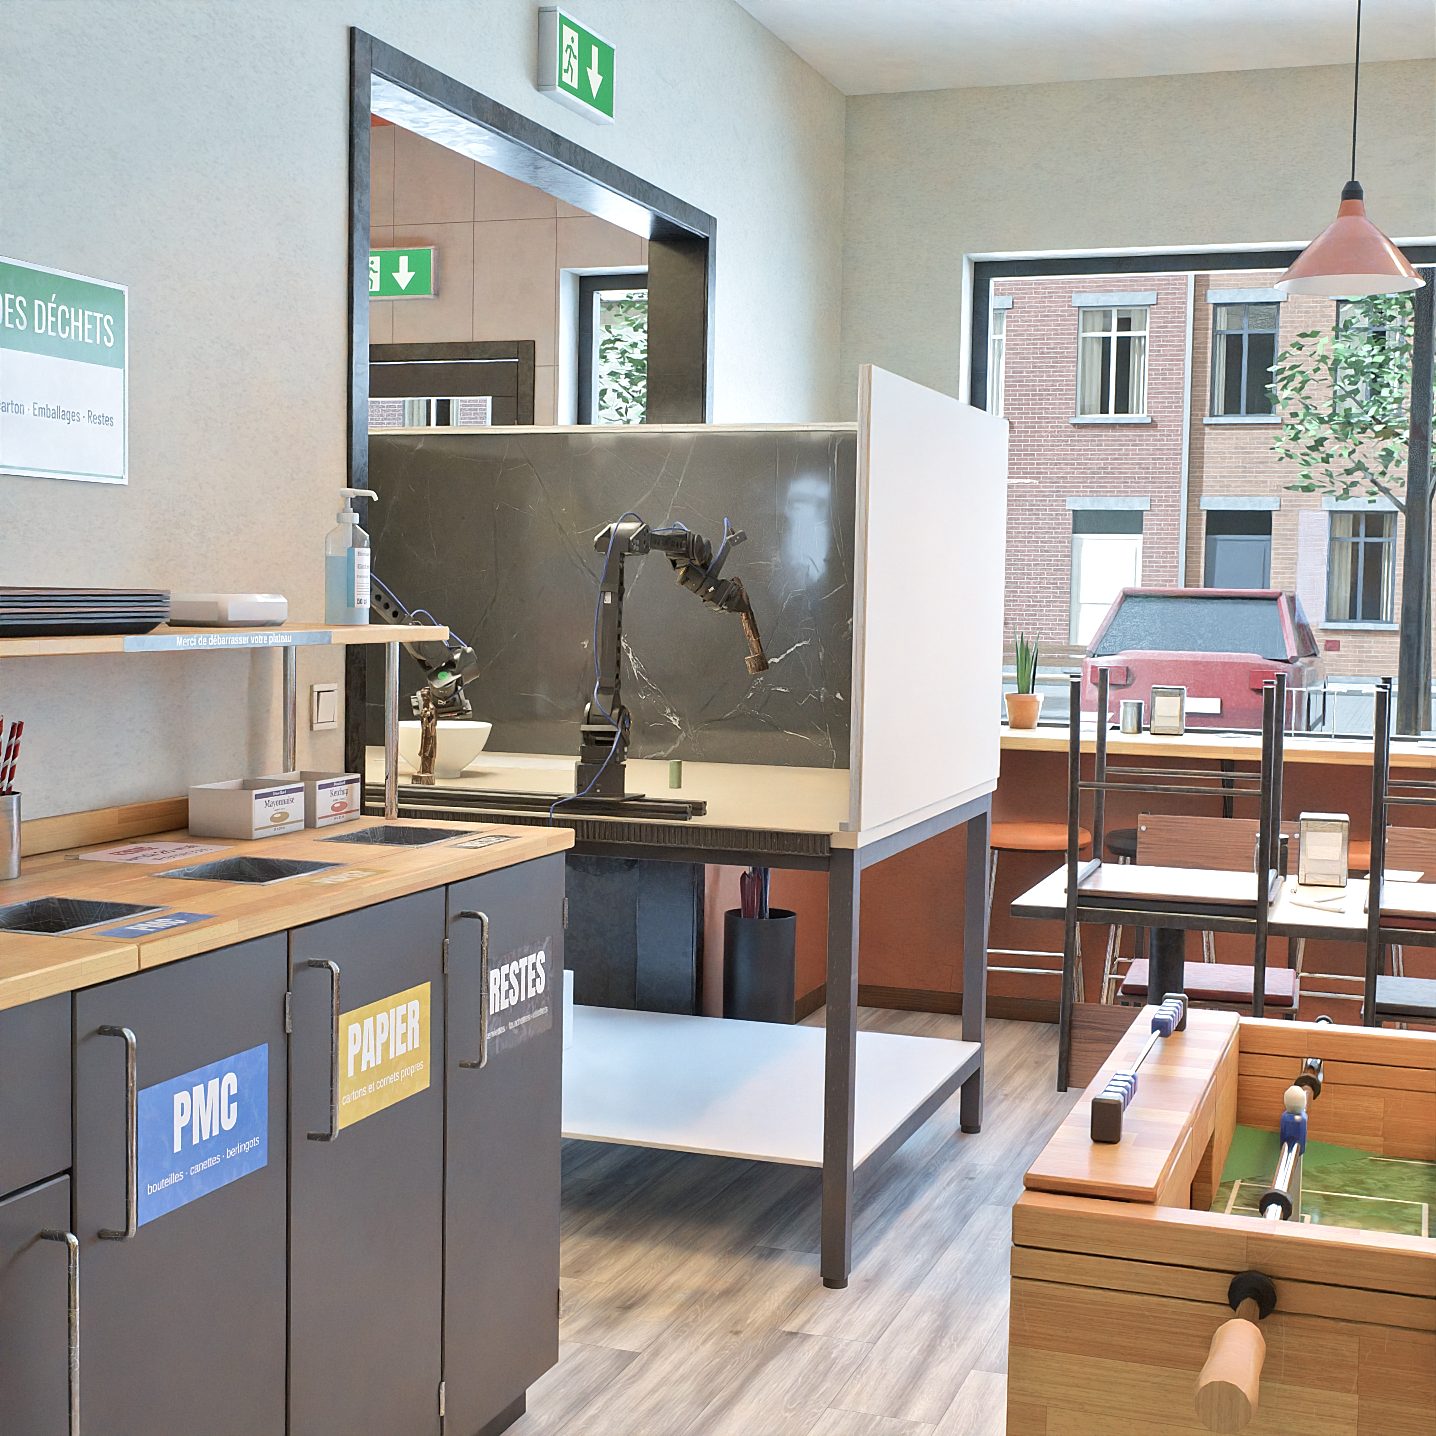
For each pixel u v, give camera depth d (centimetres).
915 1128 447.8
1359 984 614.2
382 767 505.7
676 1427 330.4
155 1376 224.9
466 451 556.3
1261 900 391.7
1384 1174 202.2
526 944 313.8
